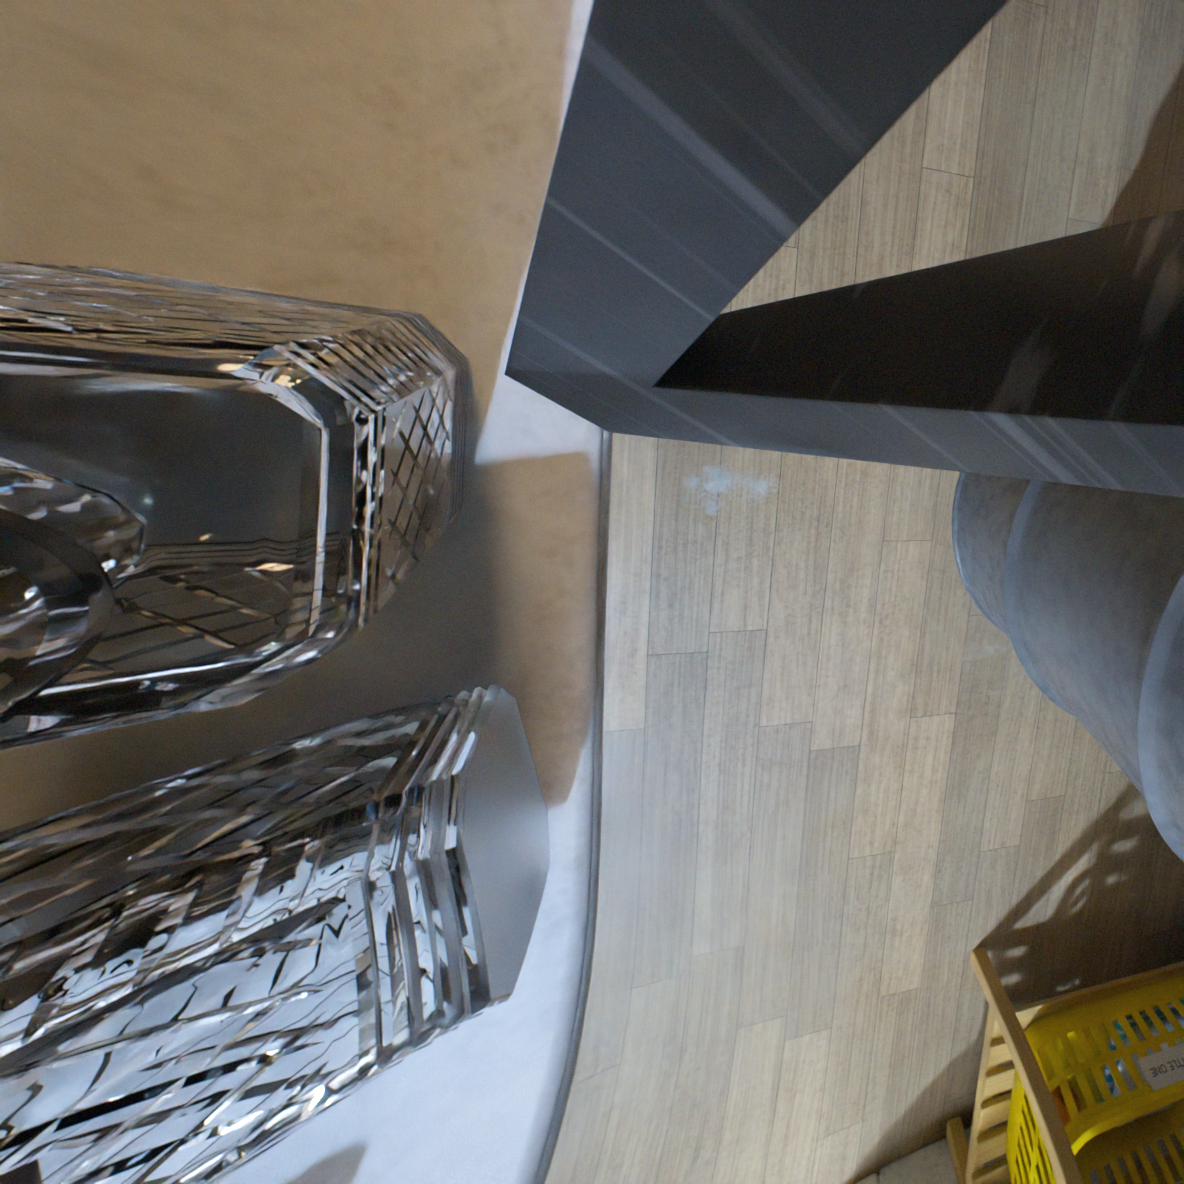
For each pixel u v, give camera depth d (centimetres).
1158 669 63.8
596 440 21.0
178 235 17.2
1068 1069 114.3
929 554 110.4
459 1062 23.1
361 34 17.4
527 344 5.7
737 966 112.4
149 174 17.0
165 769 19.2
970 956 129.2
